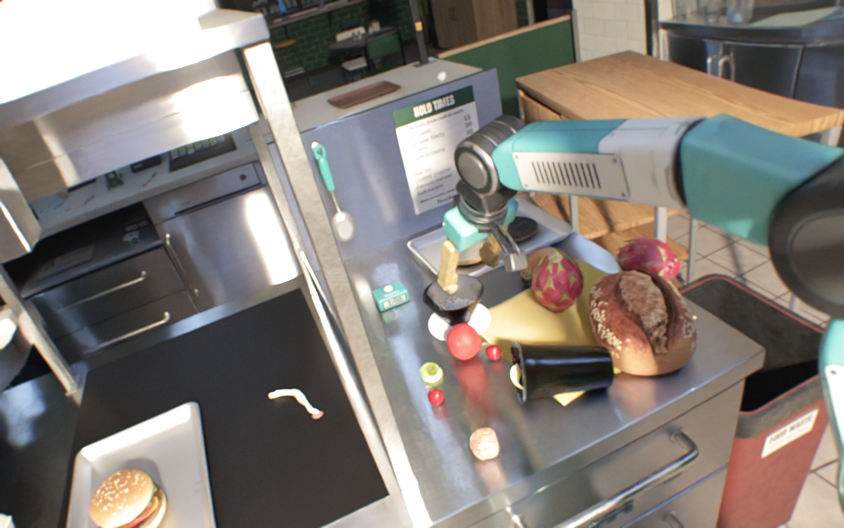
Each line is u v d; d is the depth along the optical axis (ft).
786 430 3.788
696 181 1.322
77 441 3.362
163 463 3.028
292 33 27.653
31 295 8.207
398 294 3.761
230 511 2.651
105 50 1.665
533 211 4.398
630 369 2.737
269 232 8.636
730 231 1.320
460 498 2.432
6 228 1.393
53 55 1.589
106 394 3.720
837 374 1.226
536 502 2.616
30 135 1.651
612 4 10.005
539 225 4.269
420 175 4.434
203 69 1.750
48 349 3.706
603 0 10.185
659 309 2.716
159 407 3.466
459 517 2.396
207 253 8.444
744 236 1.291
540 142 1.761
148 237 8.444
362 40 18.481
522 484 2.449
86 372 4.035
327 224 1.879
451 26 23.703
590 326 3.166
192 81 1.754
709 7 8.927
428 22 28.242
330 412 3.066
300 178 1.775
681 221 9.208
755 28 7.605
